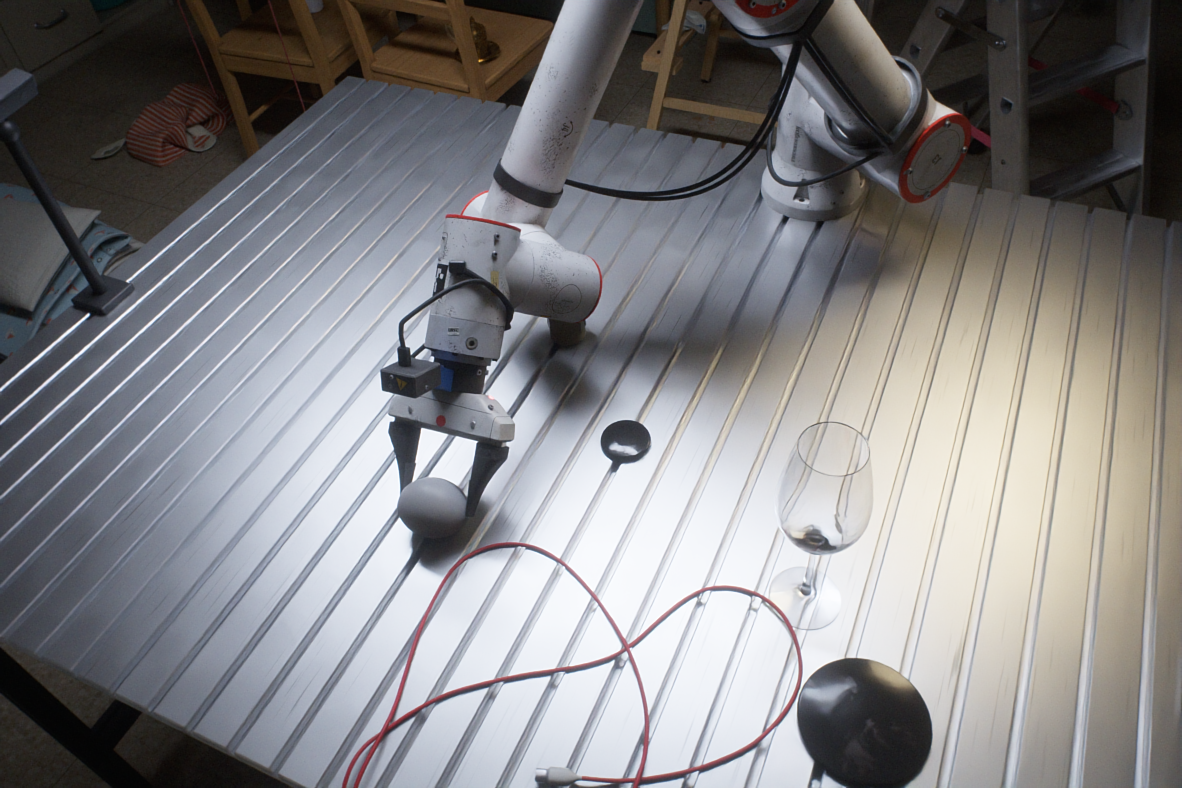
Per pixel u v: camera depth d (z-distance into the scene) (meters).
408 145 1.531
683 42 2.840
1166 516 0.932
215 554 0.981
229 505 1.025
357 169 1.483
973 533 0.934
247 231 1.386
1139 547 0.909
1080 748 0.788
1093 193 2.683
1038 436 1.014
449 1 2.238
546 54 0.982
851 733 0.792
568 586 0.924
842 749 0.784
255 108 3.377
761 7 0.829
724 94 3.216
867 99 1.013
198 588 0.964
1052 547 0.916
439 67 2.522
